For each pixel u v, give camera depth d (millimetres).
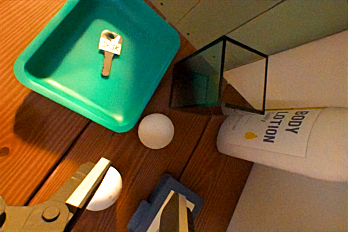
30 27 166
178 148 241
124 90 203
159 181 224
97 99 189
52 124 173
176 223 86
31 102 165
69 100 162
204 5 445
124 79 204
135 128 213
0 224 55
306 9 339
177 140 241
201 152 260
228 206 283
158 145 189
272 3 361
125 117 198
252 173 308
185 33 567
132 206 209
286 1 345
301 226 216
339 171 143
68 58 177
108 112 193
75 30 179
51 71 170
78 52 181
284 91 363
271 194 264
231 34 478
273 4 362
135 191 211
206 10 454
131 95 206
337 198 206
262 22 406
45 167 169
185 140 247
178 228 83
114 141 201
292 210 233
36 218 57
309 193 230
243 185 301
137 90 209
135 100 204
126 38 206
